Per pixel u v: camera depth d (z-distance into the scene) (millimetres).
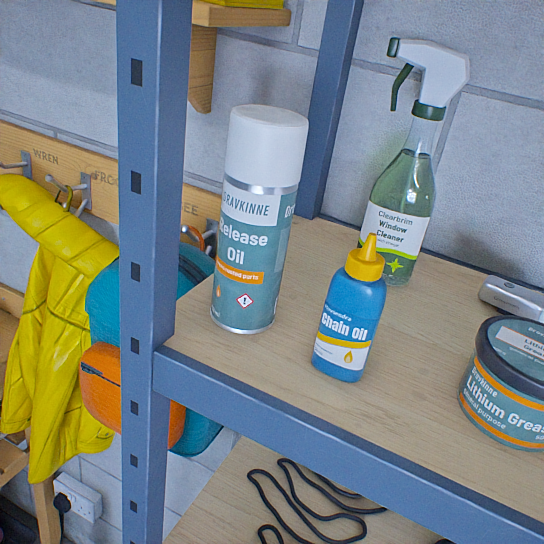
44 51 867
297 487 835
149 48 317
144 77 327
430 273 648
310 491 832
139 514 560
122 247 400
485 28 576
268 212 418
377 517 810
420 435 404
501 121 607
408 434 403
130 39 320
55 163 940
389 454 381
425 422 417
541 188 618
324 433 390
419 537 791
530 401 382
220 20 524
